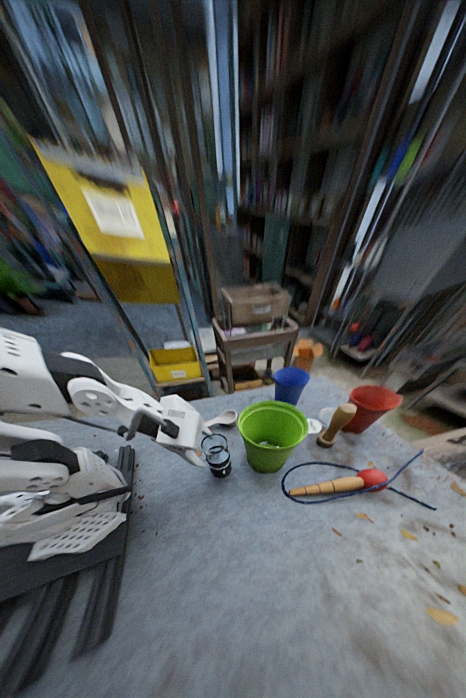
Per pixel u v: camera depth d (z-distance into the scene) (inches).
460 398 61.16
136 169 37.35
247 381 73.06
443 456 18.57
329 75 96.97
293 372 16.29
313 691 7.21
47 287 144.91
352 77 95.64
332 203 93.06
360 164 85.70
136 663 7.62
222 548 9.80
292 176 130.45
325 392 19.05
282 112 120.10
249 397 18.66
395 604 8.60
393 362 71.09
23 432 6.44
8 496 7.72
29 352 4.72
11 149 82.08
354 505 11.32
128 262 39.98
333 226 93.20
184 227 131.26
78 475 6.86
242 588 8.76
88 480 7.02
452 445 20.31
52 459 6.23
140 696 7.24
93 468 7.26
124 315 52.32
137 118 220.28
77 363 5.41
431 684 7.53
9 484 5.48
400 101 80.38
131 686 7.36
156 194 231.35
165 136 225.96
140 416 4.01
